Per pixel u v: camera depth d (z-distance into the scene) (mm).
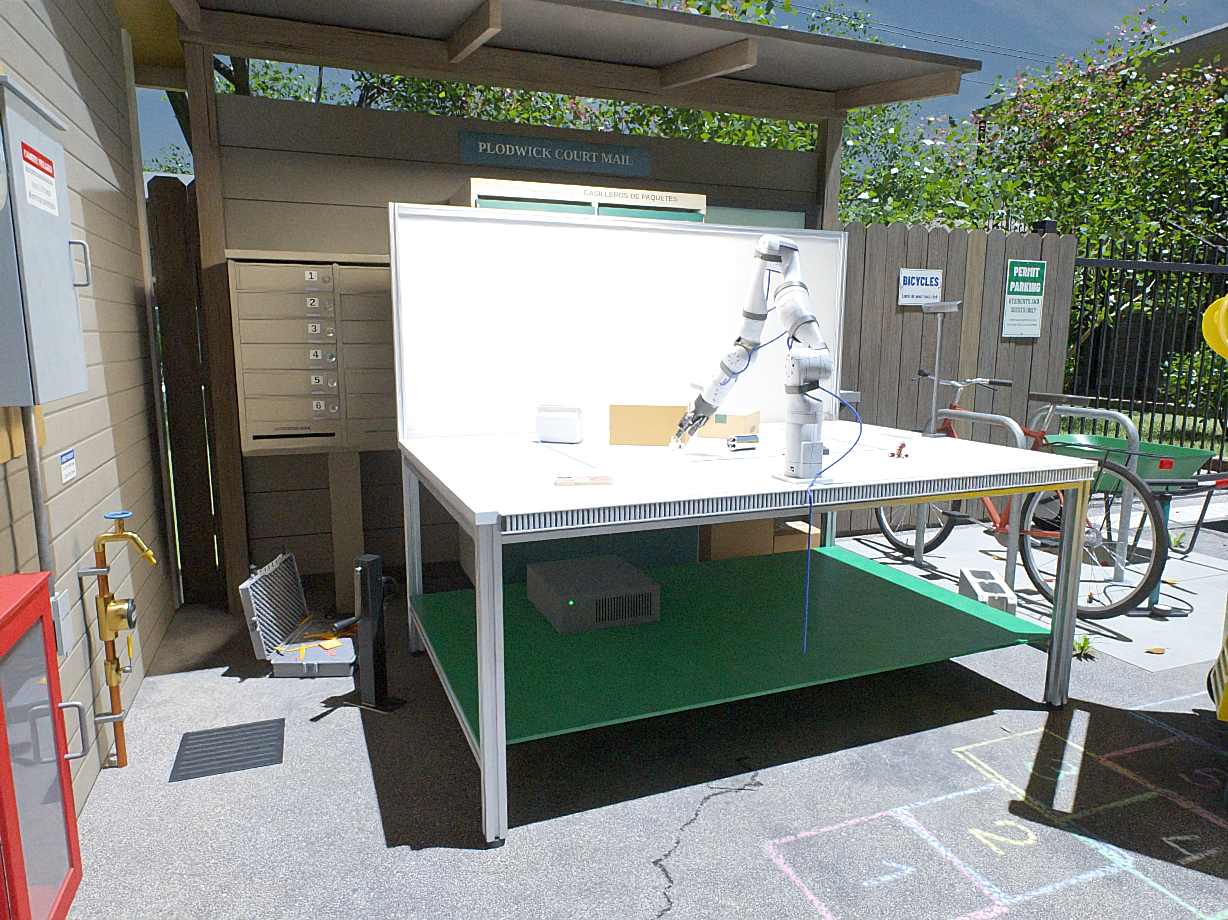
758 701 2605
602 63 3562
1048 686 2563
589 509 1771
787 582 3082
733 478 2108
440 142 3455
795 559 3396
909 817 1984
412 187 3443
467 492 1906
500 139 3538
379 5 2804
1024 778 2161
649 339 3174
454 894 1704
